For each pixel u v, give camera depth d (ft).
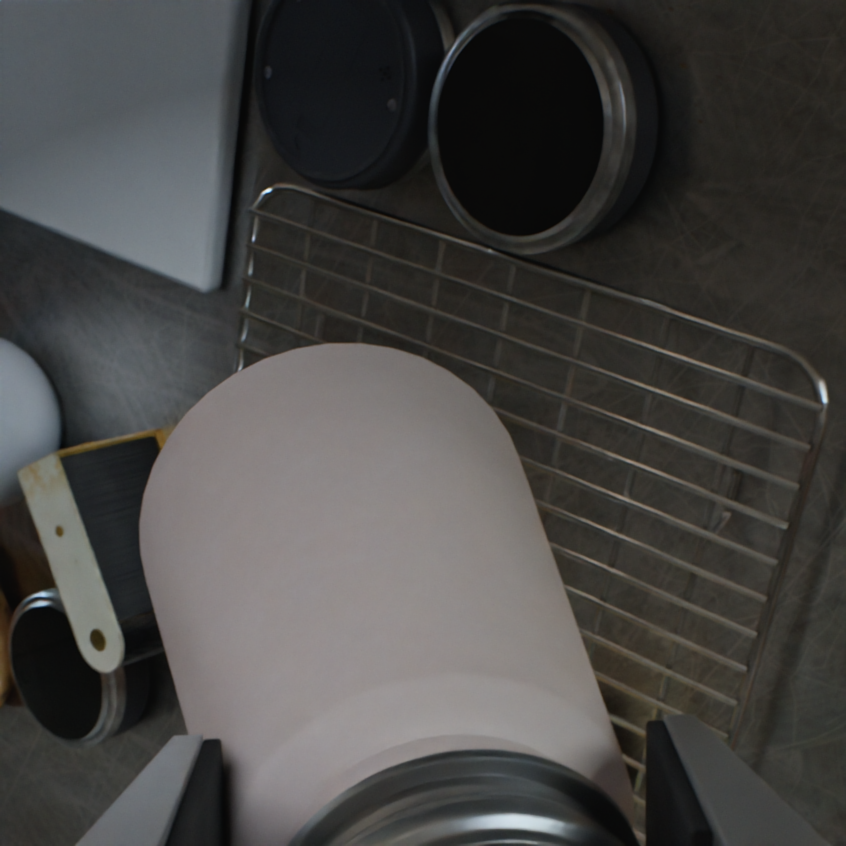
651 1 1.654
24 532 2.593
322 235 1.947
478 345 1.923
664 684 1.843
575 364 1.778
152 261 2.169
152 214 2.142
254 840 0.582
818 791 1.817
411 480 0.658
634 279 1.765
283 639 0.600
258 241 2.091
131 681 2.465
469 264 1.896
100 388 2.372
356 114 1.828
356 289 2.014
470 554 0.624
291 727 0.568
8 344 2.385
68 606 2.266
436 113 1.756
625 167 1.657
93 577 2.211
